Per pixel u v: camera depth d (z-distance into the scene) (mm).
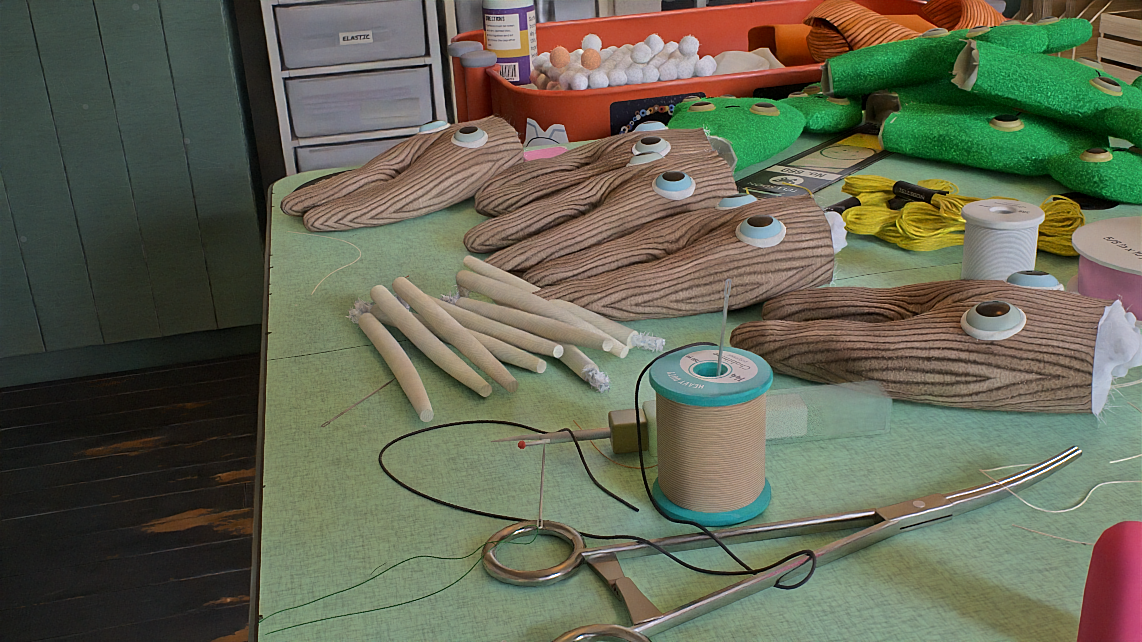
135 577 1609
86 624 1516
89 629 1506
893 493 330
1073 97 593
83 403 2137
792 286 452
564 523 325
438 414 391
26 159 2027
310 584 305
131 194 2089
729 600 285
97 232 2099
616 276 452
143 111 2042
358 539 323
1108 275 432
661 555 308
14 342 2137
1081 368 346
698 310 448
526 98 773
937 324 369
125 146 2056
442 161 596
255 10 2395
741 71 808
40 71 1981
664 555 308
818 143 693
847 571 297
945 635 272
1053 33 682
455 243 557
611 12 2561
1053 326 353
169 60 2022
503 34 931
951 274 485
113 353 2246
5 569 1645
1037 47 637
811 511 324
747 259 444
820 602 286
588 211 539
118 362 2255
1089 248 441
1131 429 357
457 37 993
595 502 334
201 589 1575
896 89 706
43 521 1760
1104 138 613
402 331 443
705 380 313
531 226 534
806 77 796
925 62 685
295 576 308
